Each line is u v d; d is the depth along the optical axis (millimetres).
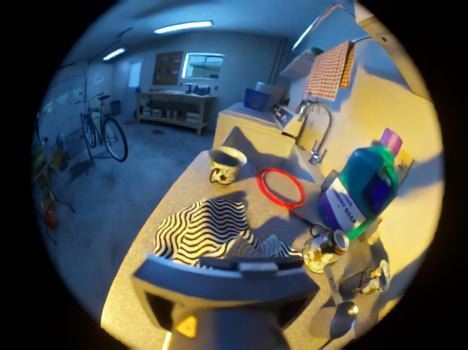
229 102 2720
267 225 240
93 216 673
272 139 953
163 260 51
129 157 1553
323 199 299
